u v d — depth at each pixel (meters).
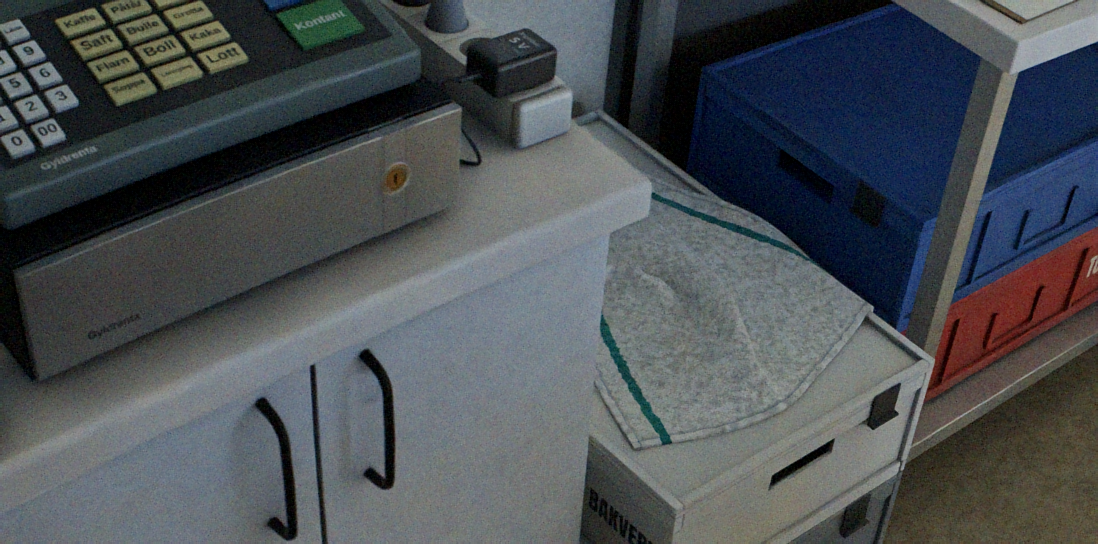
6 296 0.921
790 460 1.687
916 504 2.399
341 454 1.231
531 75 1.237
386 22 1.097
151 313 0.995
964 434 2.535
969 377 2.285
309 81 1.037
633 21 2.006
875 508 1.962
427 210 1.152
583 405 1.464
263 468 1.166
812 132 1.981
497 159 1.244
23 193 0.896
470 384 1.311
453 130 1.122
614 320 1.734
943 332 2.132
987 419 2.574
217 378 1.018
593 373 1.445
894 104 2.076
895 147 2.003
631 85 2.084
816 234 2.028
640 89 2.039
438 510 1.381
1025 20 1.622
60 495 1.011
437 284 1.142
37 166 0.908
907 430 1.886
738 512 1.682
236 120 1.001
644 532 1.630
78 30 0.974
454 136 1.127
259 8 1.055
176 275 0.993
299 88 1.031
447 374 1.279
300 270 1.099
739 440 1.659
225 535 1.175
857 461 1.838
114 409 0.966
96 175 0.934
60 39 0.969
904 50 2.184
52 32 0.969
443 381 1.280
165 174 0.984
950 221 1.796
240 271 1.038
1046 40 1.629
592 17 1.942
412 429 1.285
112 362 0.993
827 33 2.164
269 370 1.054
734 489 1.628
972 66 2.199
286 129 1.047
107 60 0.970
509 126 1.249
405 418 1.269
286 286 1.084
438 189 1.148
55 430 0.941
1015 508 2.447
